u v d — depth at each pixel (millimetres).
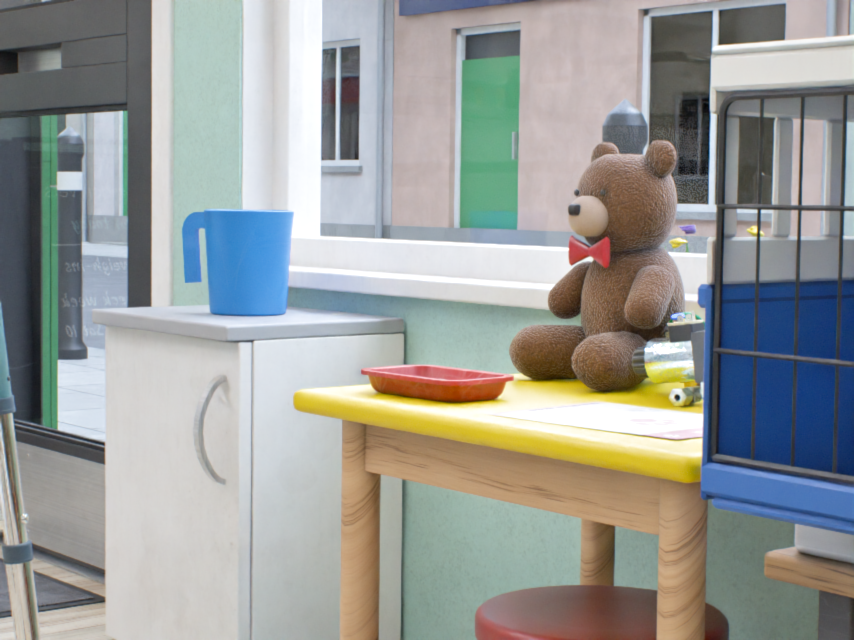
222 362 2129
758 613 1813
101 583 2931
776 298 1216
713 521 1857
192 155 2662
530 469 1480
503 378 1604
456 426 1489
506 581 2124
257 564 2132
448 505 2206
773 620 1798
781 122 1208
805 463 1247
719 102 1167
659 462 1303
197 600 2194
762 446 1217
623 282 1731
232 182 2576
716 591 1857
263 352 2118
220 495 2143
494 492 1517
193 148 2659
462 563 2189
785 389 1228
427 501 2240
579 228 1735
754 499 1147
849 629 1229
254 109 2566
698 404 1602
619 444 1343
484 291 2100
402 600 2288
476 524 2165
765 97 1133
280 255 2246
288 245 2254
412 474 1607
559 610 1615
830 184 1245
